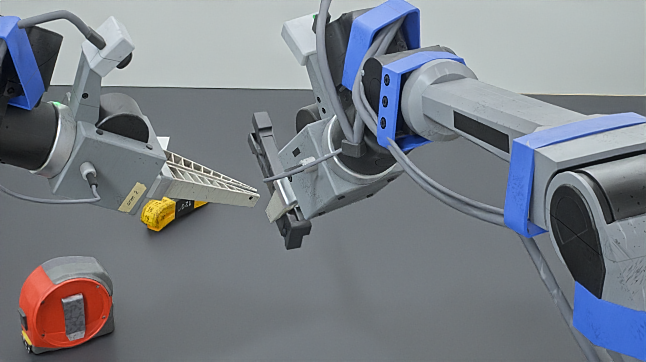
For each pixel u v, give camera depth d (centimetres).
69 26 183.1
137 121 121.5
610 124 85.6
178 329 143.7
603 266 78.5
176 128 178.0
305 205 121.8
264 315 145.8
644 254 78.3
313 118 119.1
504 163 171.4
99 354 140.3
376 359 139.9
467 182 167.7
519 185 84.5
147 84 186.9
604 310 79.6
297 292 149.1
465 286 150.2
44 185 166.5
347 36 110.6
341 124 109.7
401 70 101.1
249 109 182.2
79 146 119.0
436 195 94.0
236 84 186.6
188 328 143.9
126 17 182.3
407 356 140.4
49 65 118.2
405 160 98.7
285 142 175.2
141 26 182.8
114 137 120.8
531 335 143.3
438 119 98.4
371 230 159.0
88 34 115.9
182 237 157.6
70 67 185.9
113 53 116.8
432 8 180.7
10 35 112.9
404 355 140.5
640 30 181.6
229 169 169.8
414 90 100.5
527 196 83.9
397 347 141.5
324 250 155.7
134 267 152.7
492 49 183.3
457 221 160.7
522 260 154.3
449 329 144.0
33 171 120.7
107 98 122.3
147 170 122.7
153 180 123.5
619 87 185.5
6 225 159.4
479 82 99.4
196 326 144.2
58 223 159.8
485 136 92.6
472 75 101.8
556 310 146.8
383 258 154.5
